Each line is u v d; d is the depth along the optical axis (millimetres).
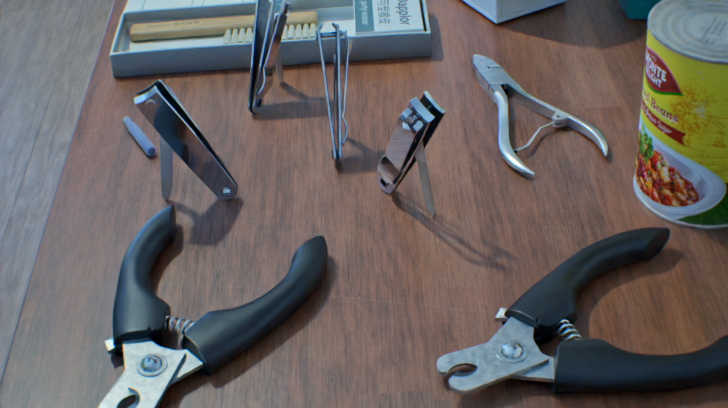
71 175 694
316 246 605
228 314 567
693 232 620
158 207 664
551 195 652
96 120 740
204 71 780
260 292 602
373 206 653
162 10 817
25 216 1933
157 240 620
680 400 526
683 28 593
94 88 772
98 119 741
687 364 523
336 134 712
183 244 636
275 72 773
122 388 541
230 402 542
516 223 635
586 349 534
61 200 674
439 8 831
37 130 2140
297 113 732
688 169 603
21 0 2574
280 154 698
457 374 536
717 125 583
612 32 793
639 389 525
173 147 643
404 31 771
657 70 590
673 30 591
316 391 545
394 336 571
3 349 1680
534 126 707
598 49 775
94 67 794
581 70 755
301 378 552
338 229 639
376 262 615
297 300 580
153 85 629
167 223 628
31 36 2434
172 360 551
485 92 740
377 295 595
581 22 805
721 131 584
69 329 587
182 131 636
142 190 677
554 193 654
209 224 649
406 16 785
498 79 735
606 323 569
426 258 616
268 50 719
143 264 603
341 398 540
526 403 531
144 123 734
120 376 548
